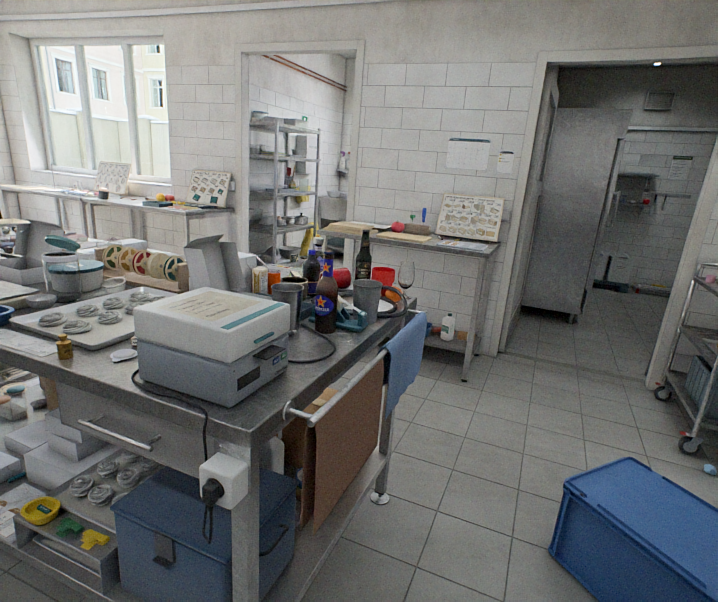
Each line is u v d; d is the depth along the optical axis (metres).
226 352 0.777
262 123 4.445
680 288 2.870
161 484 1.165
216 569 0.978
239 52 3.669
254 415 0.803
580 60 2.785
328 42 3.366
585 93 5.930
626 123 3.812
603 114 3.857
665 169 5.790
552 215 4.203
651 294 5.865
